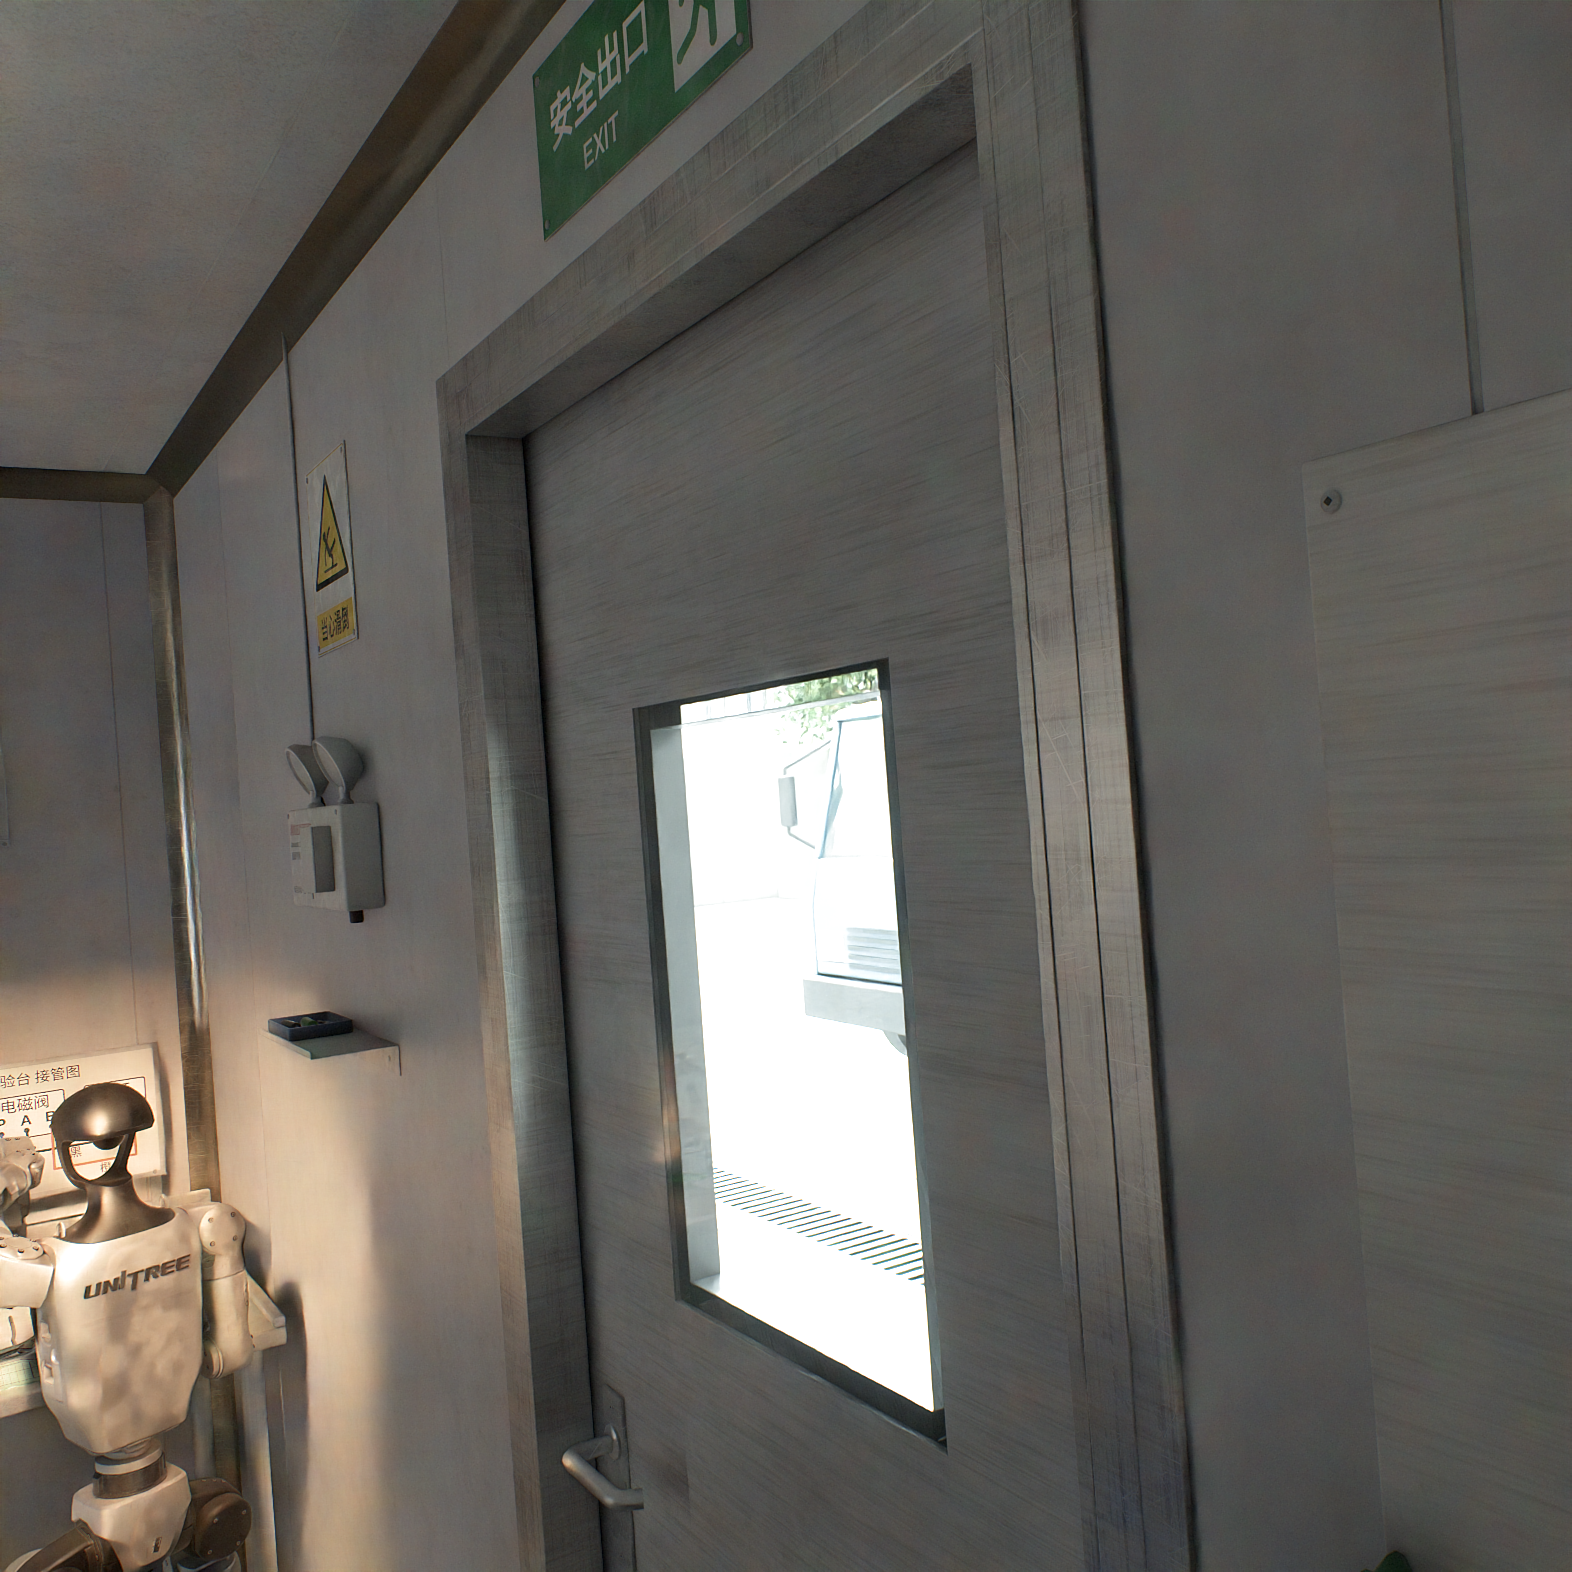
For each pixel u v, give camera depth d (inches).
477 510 57.52
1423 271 22.22
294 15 50.84
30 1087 105.66
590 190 46.69
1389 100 22.55
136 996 112.88
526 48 50.64
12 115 56.34
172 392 92.96
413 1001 68.16
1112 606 27.89
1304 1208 25.13
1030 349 29.43
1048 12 28.45
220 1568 82.00
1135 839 27.77
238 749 98.58
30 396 91.63
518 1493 59.08
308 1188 88.45
